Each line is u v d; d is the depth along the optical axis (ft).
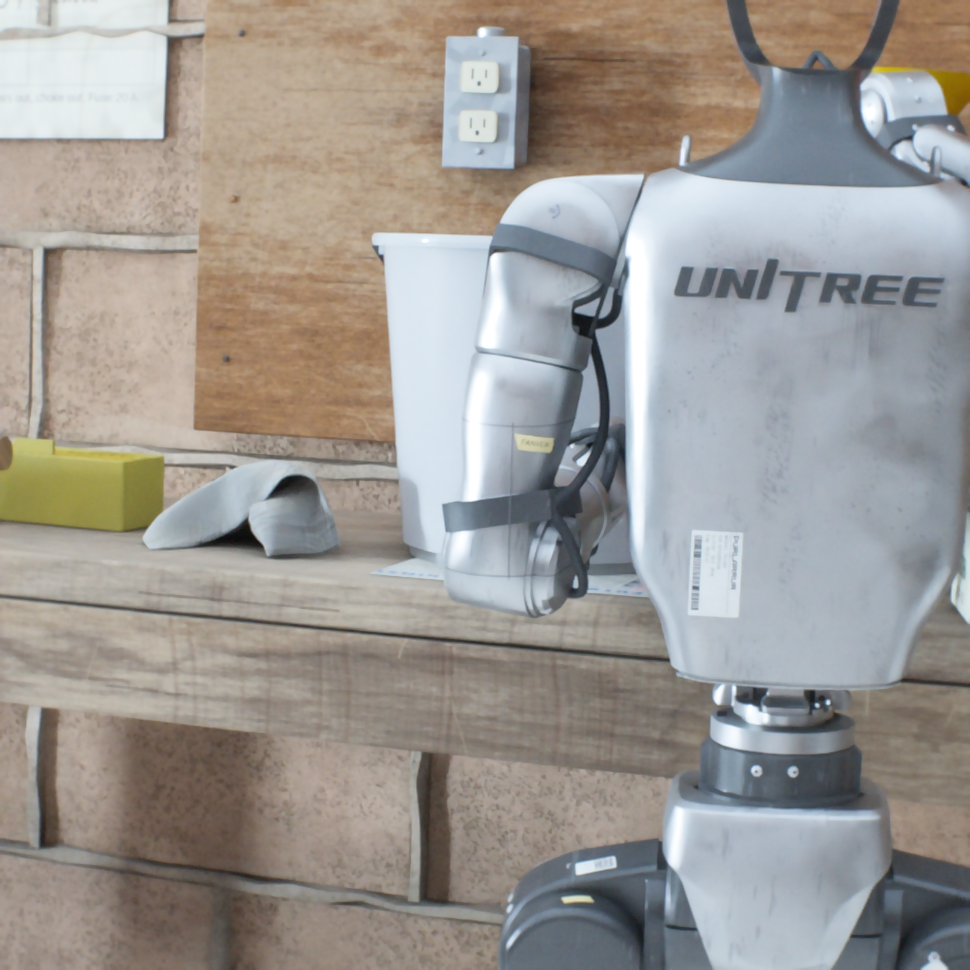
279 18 6.731
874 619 4.215
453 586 4.380
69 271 7.227
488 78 6.350
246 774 7.175
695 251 4.158
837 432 4.165
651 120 6.399
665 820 4.414
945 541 4.196
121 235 7.131
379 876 7.058
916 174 4.182
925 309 4.128
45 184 7.232
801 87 4.235
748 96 6.305
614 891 4.448
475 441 4.319
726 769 4.369
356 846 7.075
